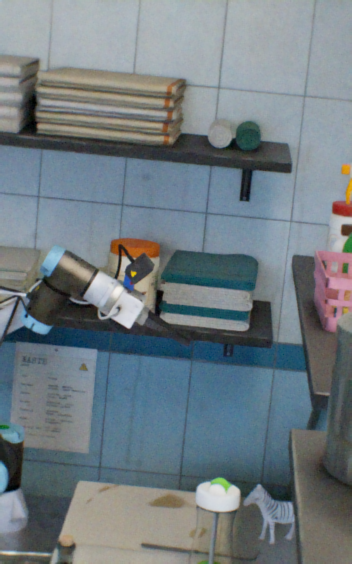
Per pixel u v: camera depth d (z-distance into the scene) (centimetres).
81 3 336.4
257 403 355.3
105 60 339.0
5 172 345.7
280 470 358.7
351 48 335.8
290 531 274.5
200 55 337.7
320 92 338.3
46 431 357.8
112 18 336.8
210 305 316.4
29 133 311.8
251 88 338.8
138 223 346.9
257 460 358.4
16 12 337.5
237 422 356.5
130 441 358.8
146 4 335.7
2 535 289.8
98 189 345.6
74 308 323.2
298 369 353.0
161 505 285.9
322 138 340.6
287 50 336.6
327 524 131.5
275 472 358.9
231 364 353.6
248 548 268.4
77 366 354.0
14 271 319.4
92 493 288.8
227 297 315.4
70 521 273.3
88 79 308.5
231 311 315.9
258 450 357.9
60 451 360.2
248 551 267.0
